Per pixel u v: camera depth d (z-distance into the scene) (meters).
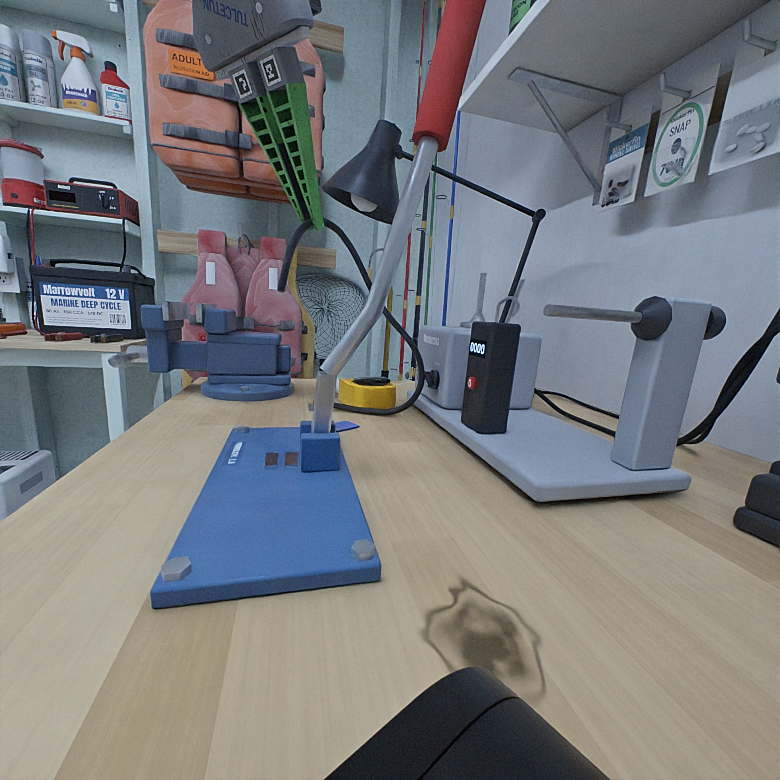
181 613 0.146
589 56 0.476
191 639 0.135
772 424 0.378
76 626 0.137
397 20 1.234
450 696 0.058
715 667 0.138
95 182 1.116
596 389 0.597
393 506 0.238
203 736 0.105
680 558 0.203
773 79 0.338
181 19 0.873
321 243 1.417
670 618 0.160
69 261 1.070
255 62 0.299
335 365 0.260
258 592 0.155
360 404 0.457
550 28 0.436
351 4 1.266
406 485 0.269
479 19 0.231
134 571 0.166
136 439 0.322
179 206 1.275
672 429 0.272
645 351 0.263
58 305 1.031
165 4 0.862
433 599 0.162
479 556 0.193
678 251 0.472
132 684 0.118
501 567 0.186
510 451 0.298
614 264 0.566
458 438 0.358
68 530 0.192
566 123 0.636
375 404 0.464
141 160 1.149
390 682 0.124
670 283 0.482
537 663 0.134
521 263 0.594
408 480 0.278
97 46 1.129
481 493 0.264
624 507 0.258
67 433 1.350
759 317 0.389
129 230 1.115
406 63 1.348
